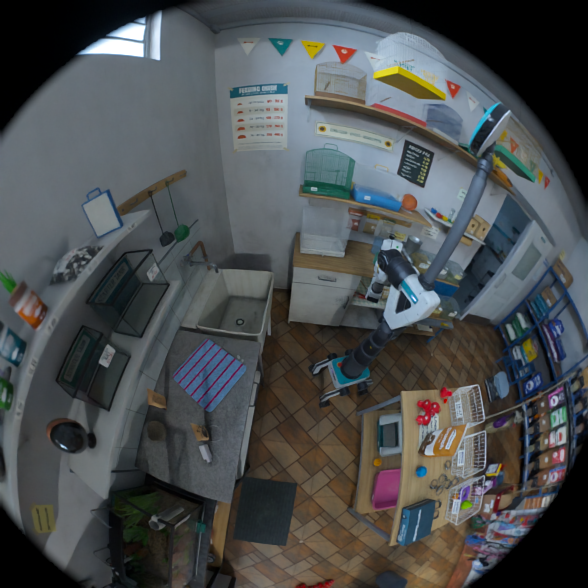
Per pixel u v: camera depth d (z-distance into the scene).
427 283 0.598
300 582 0.452
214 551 0.636
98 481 0.237
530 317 1.303
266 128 0.910
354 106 0.552
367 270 1.365
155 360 0.858
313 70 0.446
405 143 0.761
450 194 0.940
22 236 0.134
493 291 1.490
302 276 1.503
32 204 0.128
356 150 0.951
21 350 0.124
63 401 0.305
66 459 0.234
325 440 1.402
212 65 0.383
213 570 0.520
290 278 2.199
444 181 0.876
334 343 1.976
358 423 1.474
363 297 1.732
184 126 0.589
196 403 0.813
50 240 0.236
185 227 0.896
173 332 1.023
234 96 0.672
